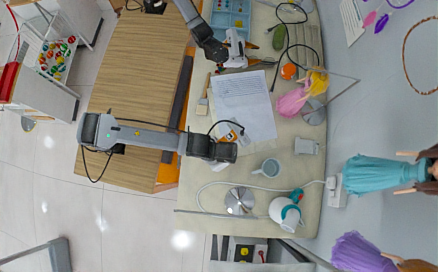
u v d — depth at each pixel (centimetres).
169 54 103.3
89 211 174.8
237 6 102.9
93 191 176.8
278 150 94.8
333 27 87.5
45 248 134.8
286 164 94.1
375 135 59.0
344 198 71.6
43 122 184.3
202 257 170.4
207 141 62.9
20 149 181.4
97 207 175.2
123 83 101.8
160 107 100.3
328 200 79.0
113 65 103.0
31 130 183.5
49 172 178.6
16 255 96.9
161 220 174.1
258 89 97.7
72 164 179.5
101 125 56.9
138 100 100.8
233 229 91.1
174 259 170.3
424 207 32.0
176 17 105.8
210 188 93.2
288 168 93.9
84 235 172.1
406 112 43.0
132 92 101.2
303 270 83.7
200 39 78.1
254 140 95.2
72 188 177.0
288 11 102.1
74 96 186.7
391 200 46.5
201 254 170.7
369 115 62.9
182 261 170.1
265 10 102.9
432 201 30.0
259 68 99.0
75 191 176.7
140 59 103.2
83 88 187.5
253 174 93.7
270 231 90.9
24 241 169.2
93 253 170.2
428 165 24.8
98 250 170.7
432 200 30.1
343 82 81.6
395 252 37.9
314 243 91.3
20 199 175.1
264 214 91.7
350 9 67.8
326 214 85.9
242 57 85.4
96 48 192.2
